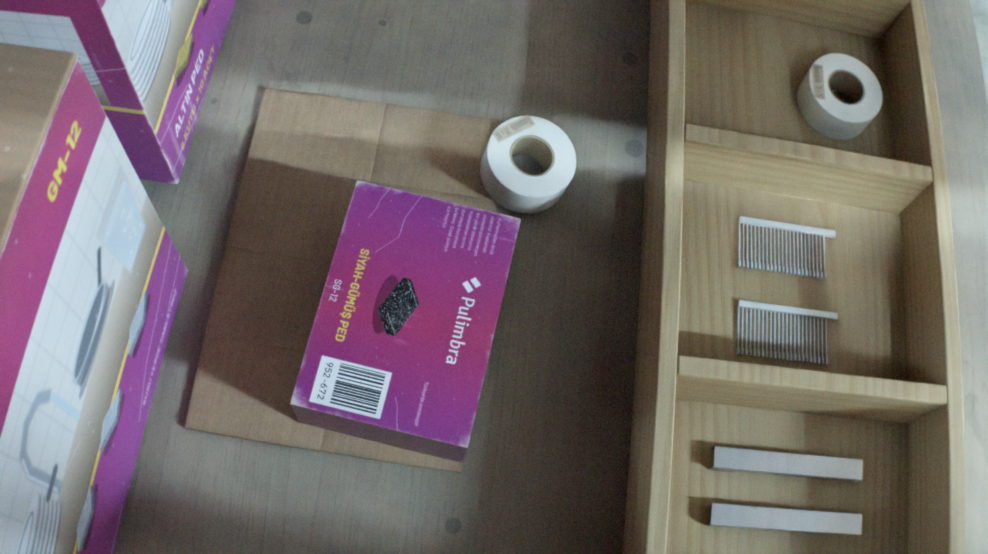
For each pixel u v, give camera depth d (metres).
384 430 0.538
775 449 0.594
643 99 0.680
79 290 0.430
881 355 0.623
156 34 0.527
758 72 0.692
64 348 0.423
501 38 0.687
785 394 0.567
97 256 0.445
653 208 0.616
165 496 0.555
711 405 0.600
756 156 0.612
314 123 0.645
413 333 0.551
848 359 0.620
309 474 0.569
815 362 0.614
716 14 0.707
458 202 0.635
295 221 0.620
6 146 0.356
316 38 0.674
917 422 0.594
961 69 0.723
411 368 0.544
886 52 0.706
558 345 0.611
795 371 0.556
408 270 0.563
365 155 0.640
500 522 0.570
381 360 0.544
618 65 0.688
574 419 0.596
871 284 0.640
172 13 0.547
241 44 0.667
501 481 0.578
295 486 0.566
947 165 0.689
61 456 0.438
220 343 0.587
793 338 0.621
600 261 0.634
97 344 0.466
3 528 0.379
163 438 0.567
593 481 0.583
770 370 0.554
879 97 0.664
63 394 0.430
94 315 0.455
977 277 0.658
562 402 0.599
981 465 0.608
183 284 0.600
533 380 0.602
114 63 0.488
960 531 0.530
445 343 0.550
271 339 0.591
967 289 0.653
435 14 0.690
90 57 0.484
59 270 0.403
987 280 0.658
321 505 0.563
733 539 0.572
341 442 0.574
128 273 0.494
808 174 0.625
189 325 0.594
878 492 0.590
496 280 0.566
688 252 0.635
